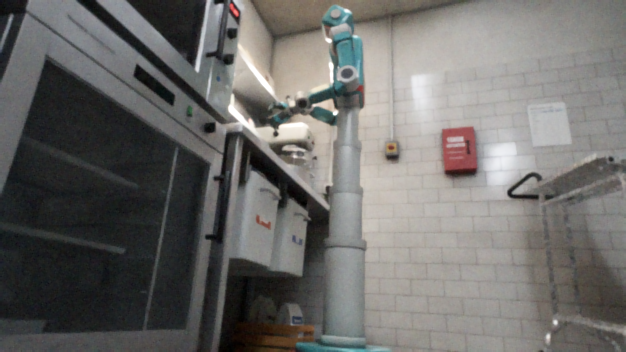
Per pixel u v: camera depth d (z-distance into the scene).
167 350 1.101
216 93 1.413
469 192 2.665
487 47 2.972
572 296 2.297
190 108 1.258
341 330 1.372
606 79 2.632
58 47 0.845
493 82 2.867
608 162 1.556
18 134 0.756
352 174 1.586
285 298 2.828
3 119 0.733
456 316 2.446
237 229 1.588
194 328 1.219
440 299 2.505
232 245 1.573
